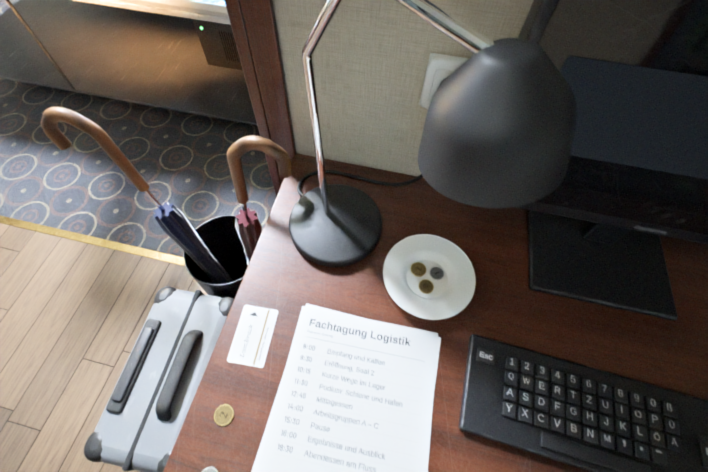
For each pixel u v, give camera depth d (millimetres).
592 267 581
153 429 693
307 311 551
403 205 652
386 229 626
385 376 506
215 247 1037
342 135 645
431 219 638
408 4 254
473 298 566
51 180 1603
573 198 470
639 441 459
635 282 569
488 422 468
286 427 473
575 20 300
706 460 446
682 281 584
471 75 235
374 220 610
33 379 1197
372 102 570
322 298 563
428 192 667
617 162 407
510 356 509
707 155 374
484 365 503
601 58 320
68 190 1577
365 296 565
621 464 442
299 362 514
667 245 617
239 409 484
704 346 533
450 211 646
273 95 590
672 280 585
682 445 457
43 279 1371
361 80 541
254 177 1625
